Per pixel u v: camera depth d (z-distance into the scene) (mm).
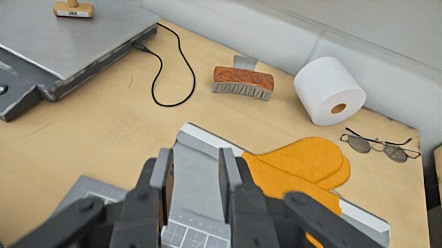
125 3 522
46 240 74
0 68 365
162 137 376
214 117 420
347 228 82
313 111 409
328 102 397
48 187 302
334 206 341
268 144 403
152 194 95
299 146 403
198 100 439
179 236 289
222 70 443
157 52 506
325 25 448
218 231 300
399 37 410
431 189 488
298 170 371
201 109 427
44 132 348
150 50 472
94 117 379
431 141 499
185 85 458
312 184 354
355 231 81
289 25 476
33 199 291
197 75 482
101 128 368
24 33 407
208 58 522
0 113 333
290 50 507
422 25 386
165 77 463
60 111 375
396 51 424
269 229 74
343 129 455
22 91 350
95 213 85
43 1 475
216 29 551
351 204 355
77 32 433
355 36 438
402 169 417
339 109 429
